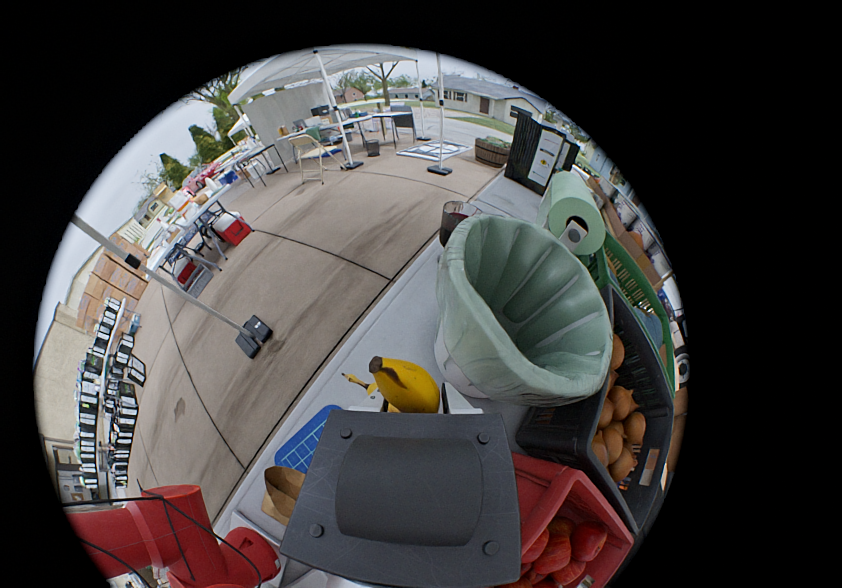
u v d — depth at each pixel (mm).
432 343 323
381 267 1244
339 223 1452
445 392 136
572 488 116
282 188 1994
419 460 60
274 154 2081
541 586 94
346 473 61
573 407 149
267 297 1389
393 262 1237
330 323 1214
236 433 1182
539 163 228
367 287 1225
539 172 265
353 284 1252
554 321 180
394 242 1282
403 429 93
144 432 1508
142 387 1678
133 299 2545
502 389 166
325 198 1634
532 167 270
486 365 149
